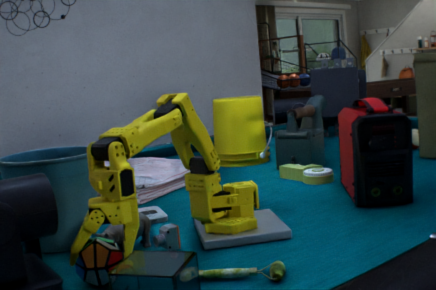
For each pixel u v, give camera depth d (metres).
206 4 3.191
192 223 0.990
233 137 1.537
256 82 3.472
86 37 2.740
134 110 2.948
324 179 1.221
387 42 8.729
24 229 0.623
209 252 0.818
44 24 2.593
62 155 0.981
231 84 3.349
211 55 3.240
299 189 1.191
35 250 0.787
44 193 0.639
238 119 1.529
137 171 1.359
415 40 8.263
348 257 0.739
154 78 3.011
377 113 0.993
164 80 3.052
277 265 0.682
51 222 0.643
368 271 0.585
